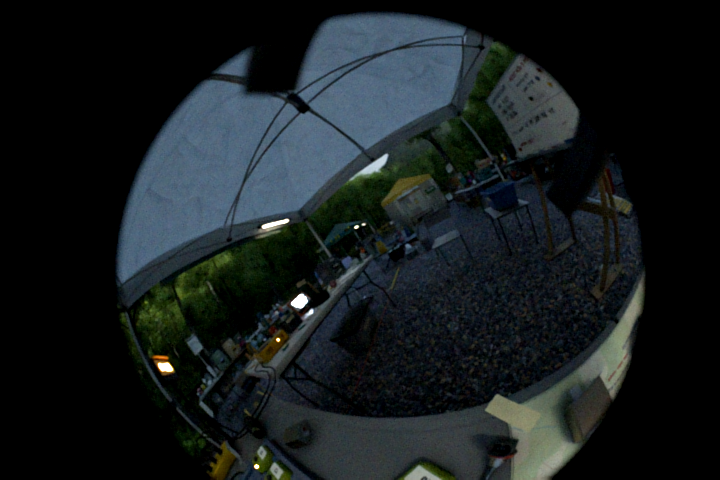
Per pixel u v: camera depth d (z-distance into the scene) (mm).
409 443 127
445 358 1014
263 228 1780
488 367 728
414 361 1172
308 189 2204
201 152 454
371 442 148
